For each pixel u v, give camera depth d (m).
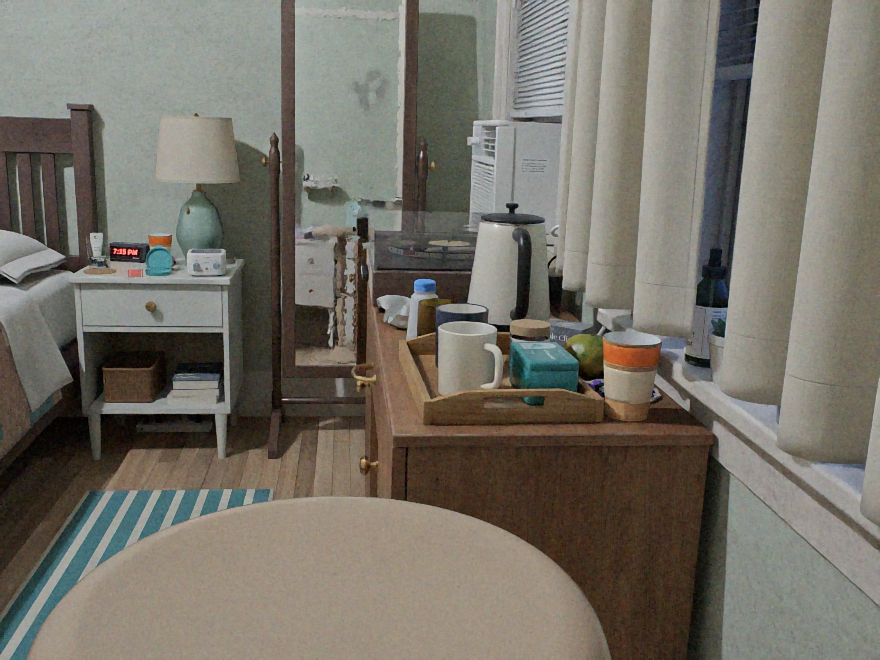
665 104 1.002
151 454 2.975
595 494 1.147
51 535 2.383
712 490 1.198
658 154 1.016
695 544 1.179
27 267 2.788
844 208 0.619
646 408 1.172
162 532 0.618
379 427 1.472
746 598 1.096
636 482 1.149
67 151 3.052
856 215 0.617
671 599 1.195
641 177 1.162
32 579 2.147
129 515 2.506
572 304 1.933
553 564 0.594
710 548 1.204
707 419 1.175
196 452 3.006
